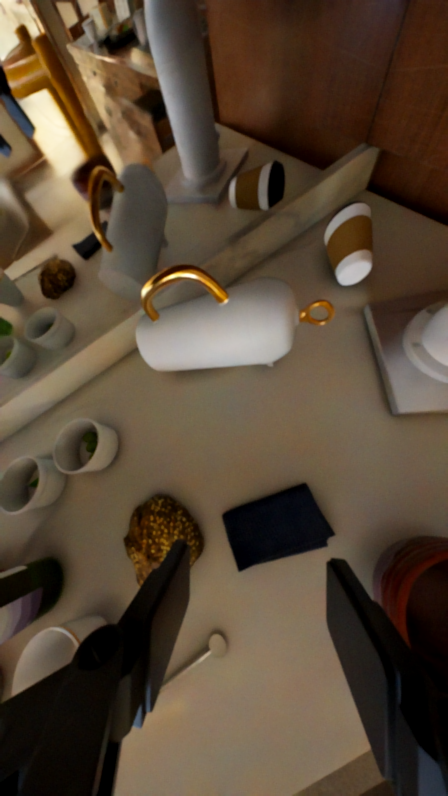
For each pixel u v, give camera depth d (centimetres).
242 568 22.7
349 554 22.3
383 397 26.2
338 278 30.8
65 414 38.5
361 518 23.0
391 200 36.8
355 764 75.1
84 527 30.7
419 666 5.2
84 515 31.3
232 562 24.8
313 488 25.1
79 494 32.6
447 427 23.7
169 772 20.6
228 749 20.1
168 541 23.6
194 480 28.9
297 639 21.3
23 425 39.7
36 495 29.2
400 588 14.9
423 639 17.6
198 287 35.6
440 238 31.0
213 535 26.2
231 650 22.3
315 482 25.2
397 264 31.4
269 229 33.9
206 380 33.3
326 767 18.3
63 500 33.0
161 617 6.4
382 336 27.1
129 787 21.0
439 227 31.6
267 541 23.5
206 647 22.9
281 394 29.6
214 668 22.2
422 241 31.5
